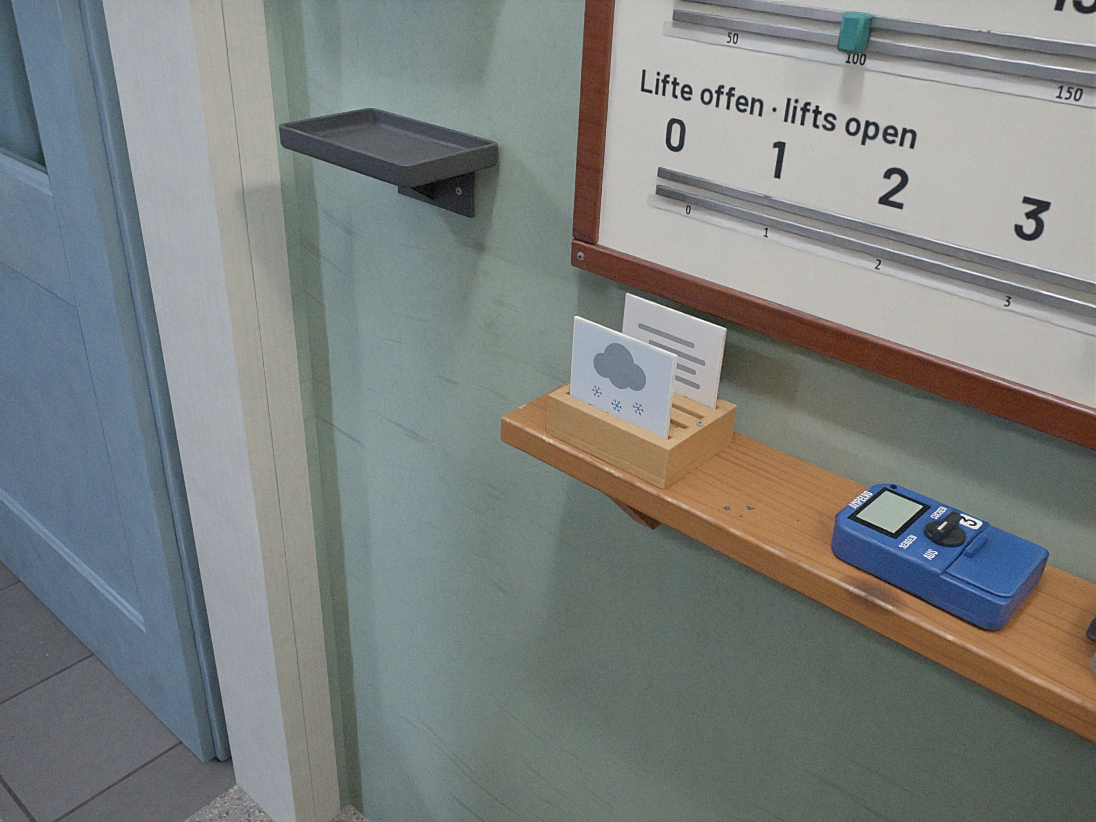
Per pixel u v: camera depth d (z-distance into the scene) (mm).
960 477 663
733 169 674
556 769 1122
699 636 888
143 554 1437
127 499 1401
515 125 819
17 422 1653
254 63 970
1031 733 696
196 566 1411
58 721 1674
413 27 858
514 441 779
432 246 945
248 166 1006
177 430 1248
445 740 1273
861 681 782
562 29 753
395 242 980
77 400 1426
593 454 732
